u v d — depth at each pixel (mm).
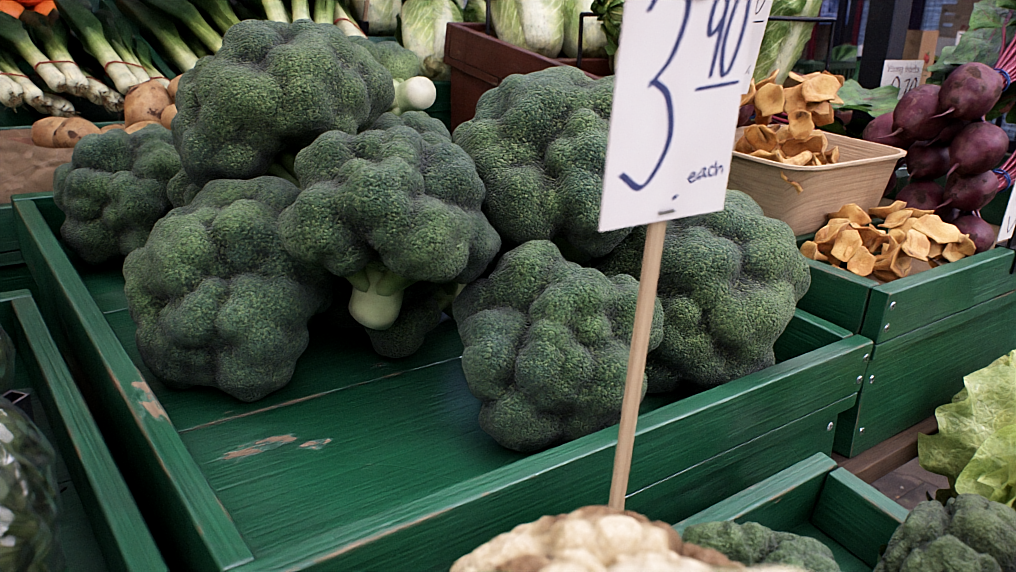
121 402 519
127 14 1556
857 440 749
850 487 582
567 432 556
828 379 656
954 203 906
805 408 650
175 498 437
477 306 575
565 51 1523
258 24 640
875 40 1366
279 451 553
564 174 587
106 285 769
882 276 778
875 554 575
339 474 536
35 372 611
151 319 582
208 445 553
